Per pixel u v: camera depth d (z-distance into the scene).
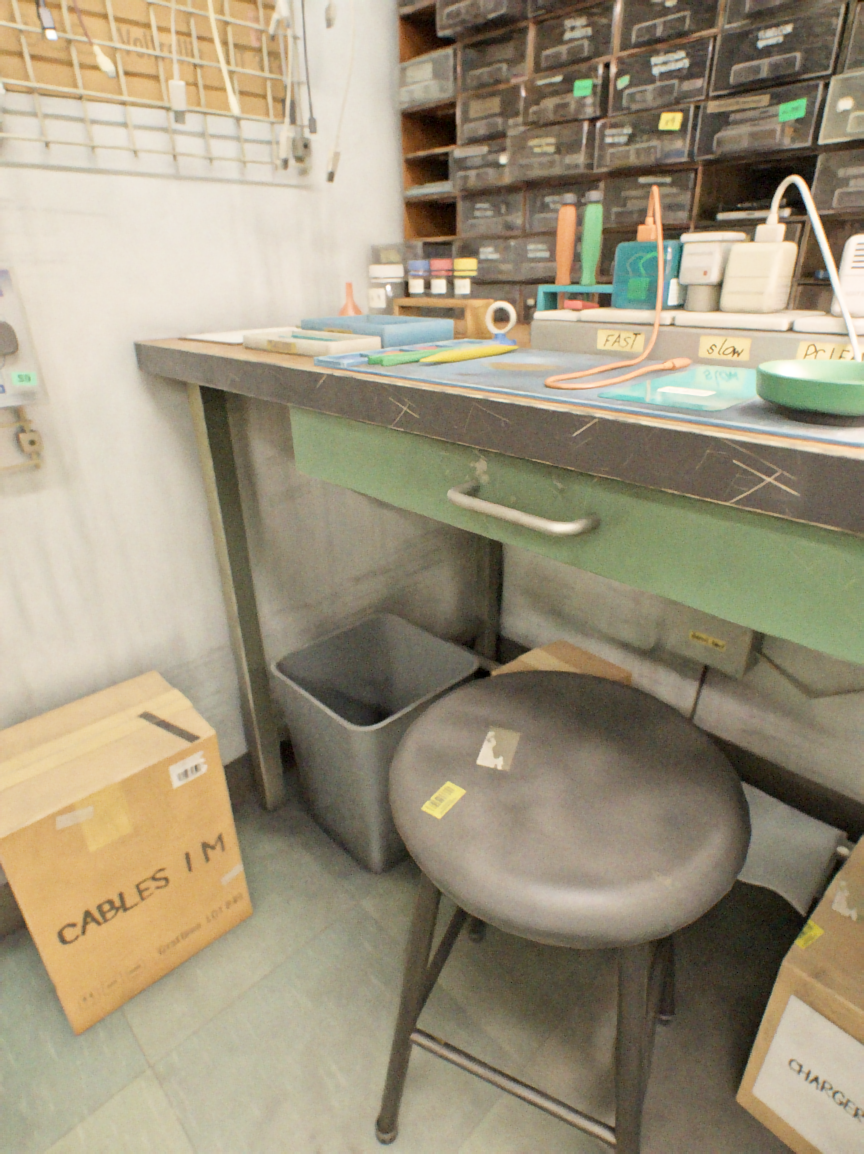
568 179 0.777
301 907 0.937
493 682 0.643
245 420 0.919
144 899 0.787
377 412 0.483
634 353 0.537
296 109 0.837
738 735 1.095
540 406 0.376
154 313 0.792
